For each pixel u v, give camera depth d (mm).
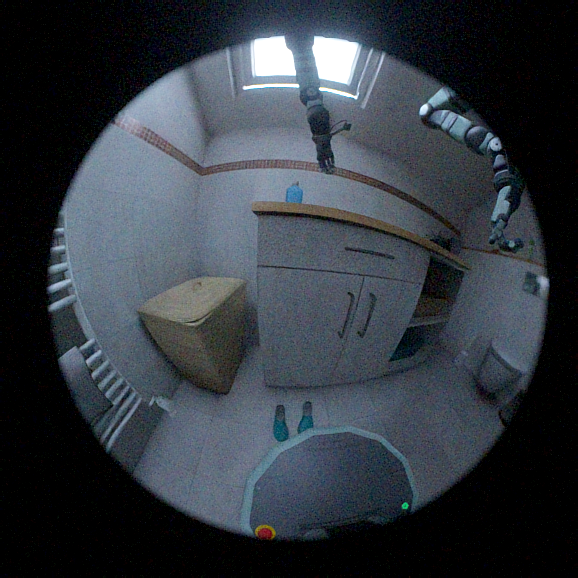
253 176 561
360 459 162
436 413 310
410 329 817
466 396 281
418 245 359
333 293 393
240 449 272
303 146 508
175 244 486
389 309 428
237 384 599
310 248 344
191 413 348
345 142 491
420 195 597
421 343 637
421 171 512
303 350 469
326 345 466
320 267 364
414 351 672
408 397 487
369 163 543
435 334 611
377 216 666
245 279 770
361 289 394
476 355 438
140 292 304
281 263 355
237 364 688
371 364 540
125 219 181
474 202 423
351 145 498
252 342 941
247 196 602
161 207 333
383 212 655
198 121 250
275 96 240
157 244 369
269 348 458
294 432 389
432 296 656
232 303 551
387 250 352
